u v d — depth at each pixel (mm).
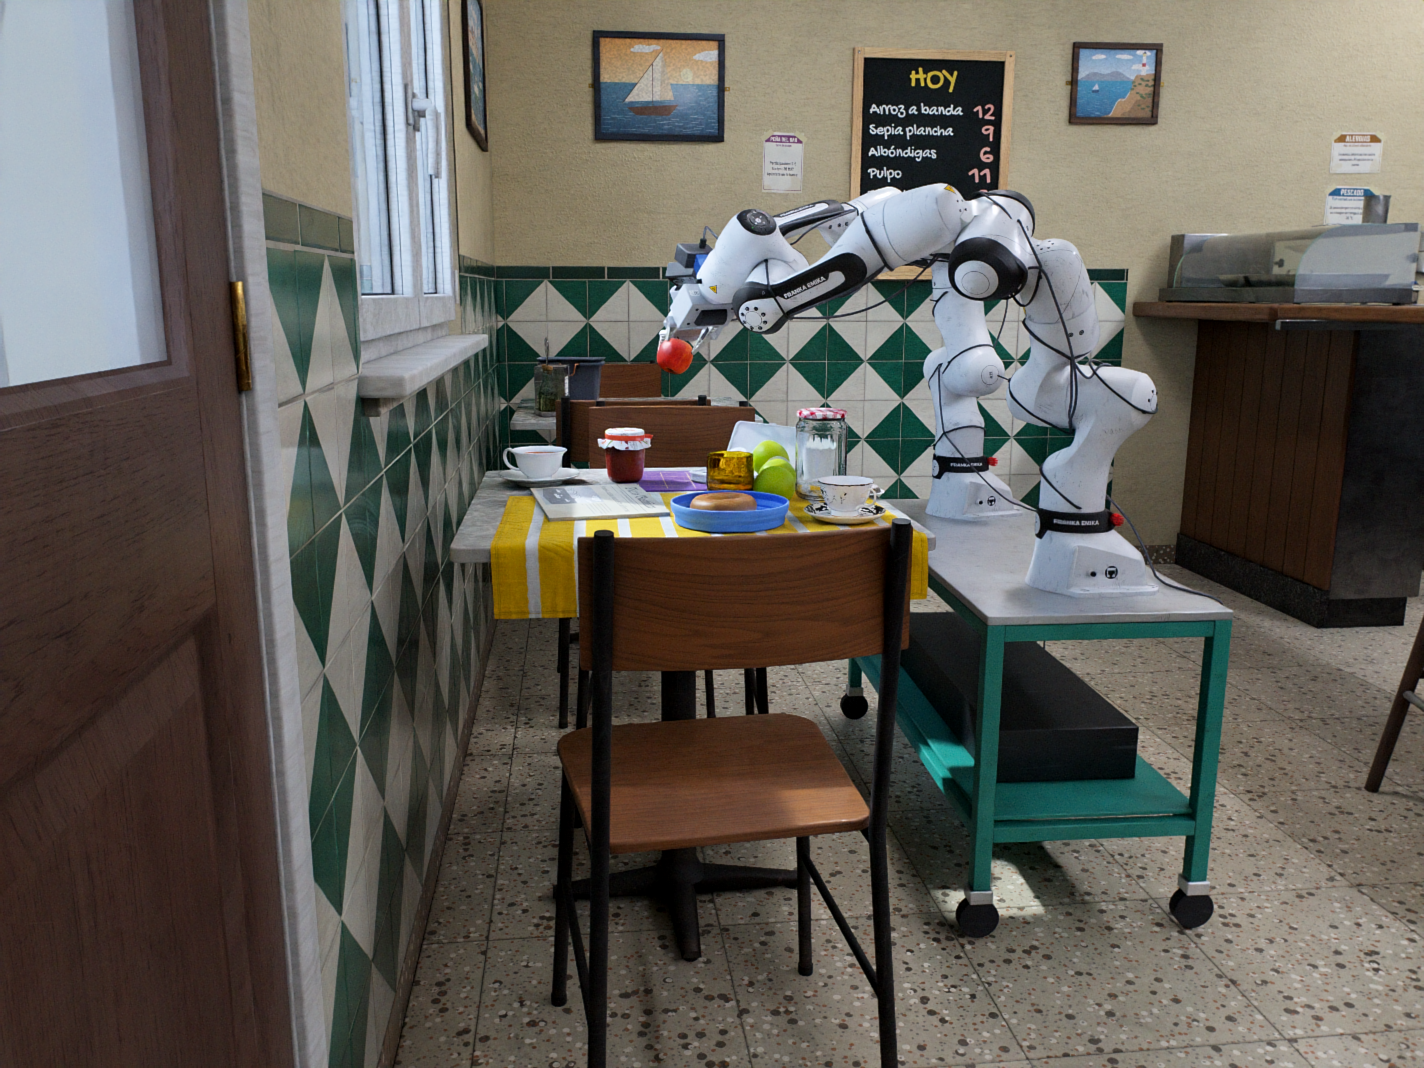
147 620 741
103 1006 670
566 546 1577
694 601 1221
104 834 676
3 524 558
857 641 1279
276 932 1031
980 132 4175
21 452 578
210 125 892
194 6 860
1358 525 3680
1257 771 2624
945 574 2088
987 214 1774
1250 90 4276
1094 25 4159
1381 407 3605
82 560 646
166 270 818
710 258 2040
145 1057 732
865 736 2824
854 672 2901
